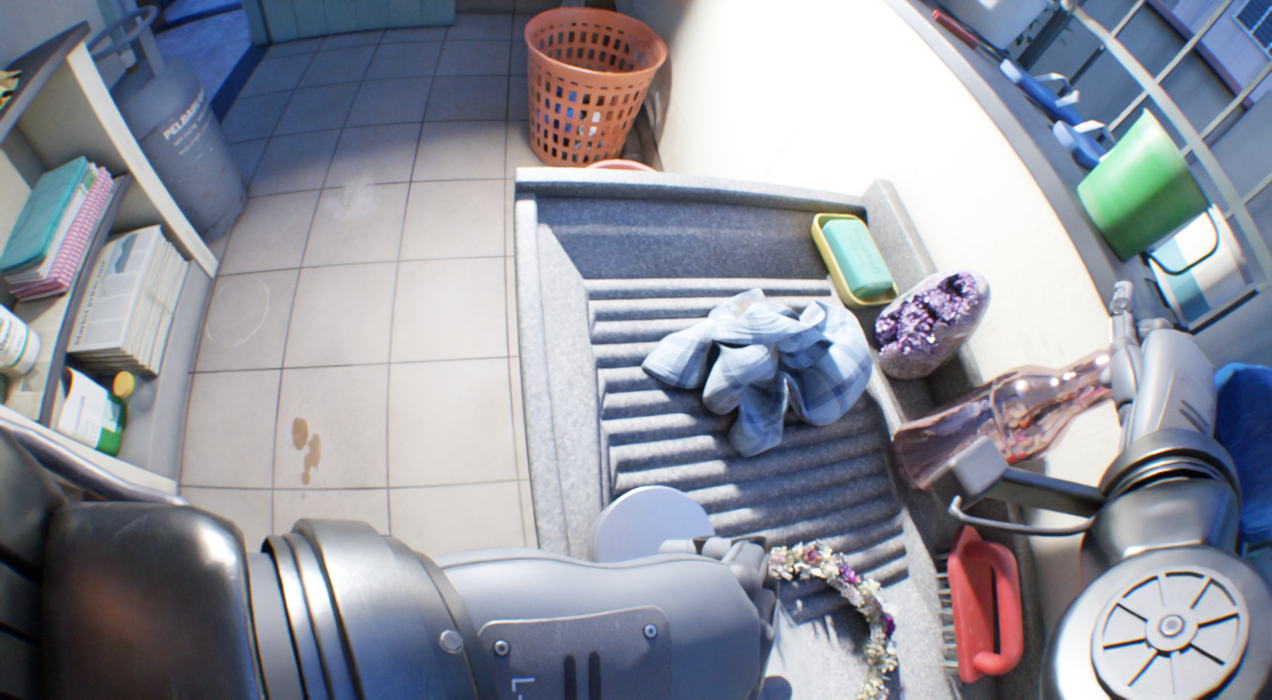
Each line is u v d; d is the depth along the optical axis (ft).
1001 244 1.273
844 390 1.239
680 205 1.602
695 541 0.534
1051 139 1.196
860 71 1.808
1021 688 0.951
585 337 1.283
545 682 0.229
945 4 1.741
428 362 3.400
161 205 2.215
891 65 1.619
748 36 2.696
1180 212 0.690
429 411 3.240
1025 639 0.998
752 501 1.195
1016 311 1.238
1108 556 0.264
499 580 0.259
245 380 2.872
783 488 1.229
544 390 1.146
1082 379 0.757
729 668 0.295
